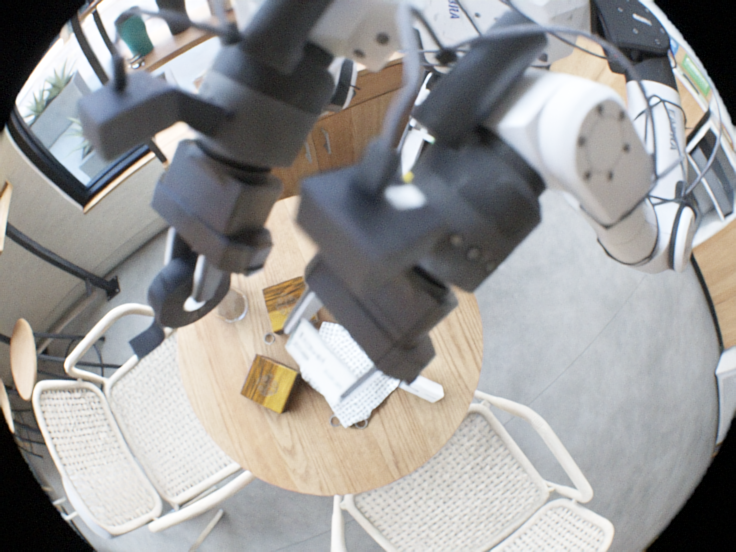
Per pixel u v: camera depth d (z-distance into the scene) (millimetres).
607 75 1394
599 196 145
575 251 1419
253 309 575
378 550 992
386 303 207
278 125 170
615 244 235
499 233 164
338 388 253
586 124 117
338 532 576
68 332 1258
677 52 782
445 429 509
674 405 1120
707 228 1198
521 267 1390
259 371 500
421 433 507
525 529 618
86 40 303
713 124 688
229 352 549
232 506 1043
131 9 60
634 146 128
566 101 118
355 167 117
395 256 99
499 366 1252
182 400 802
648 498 925
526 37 122
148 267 1386
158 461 724
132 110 91
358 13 141
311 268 233
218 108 148
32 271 904
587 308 1325
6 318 832
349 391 243
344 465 489
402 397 528
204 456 742
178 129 850
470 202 159
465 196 159
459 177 159
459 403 523
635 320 1299
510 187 151
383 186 106
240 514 1032
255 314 572
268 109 160
